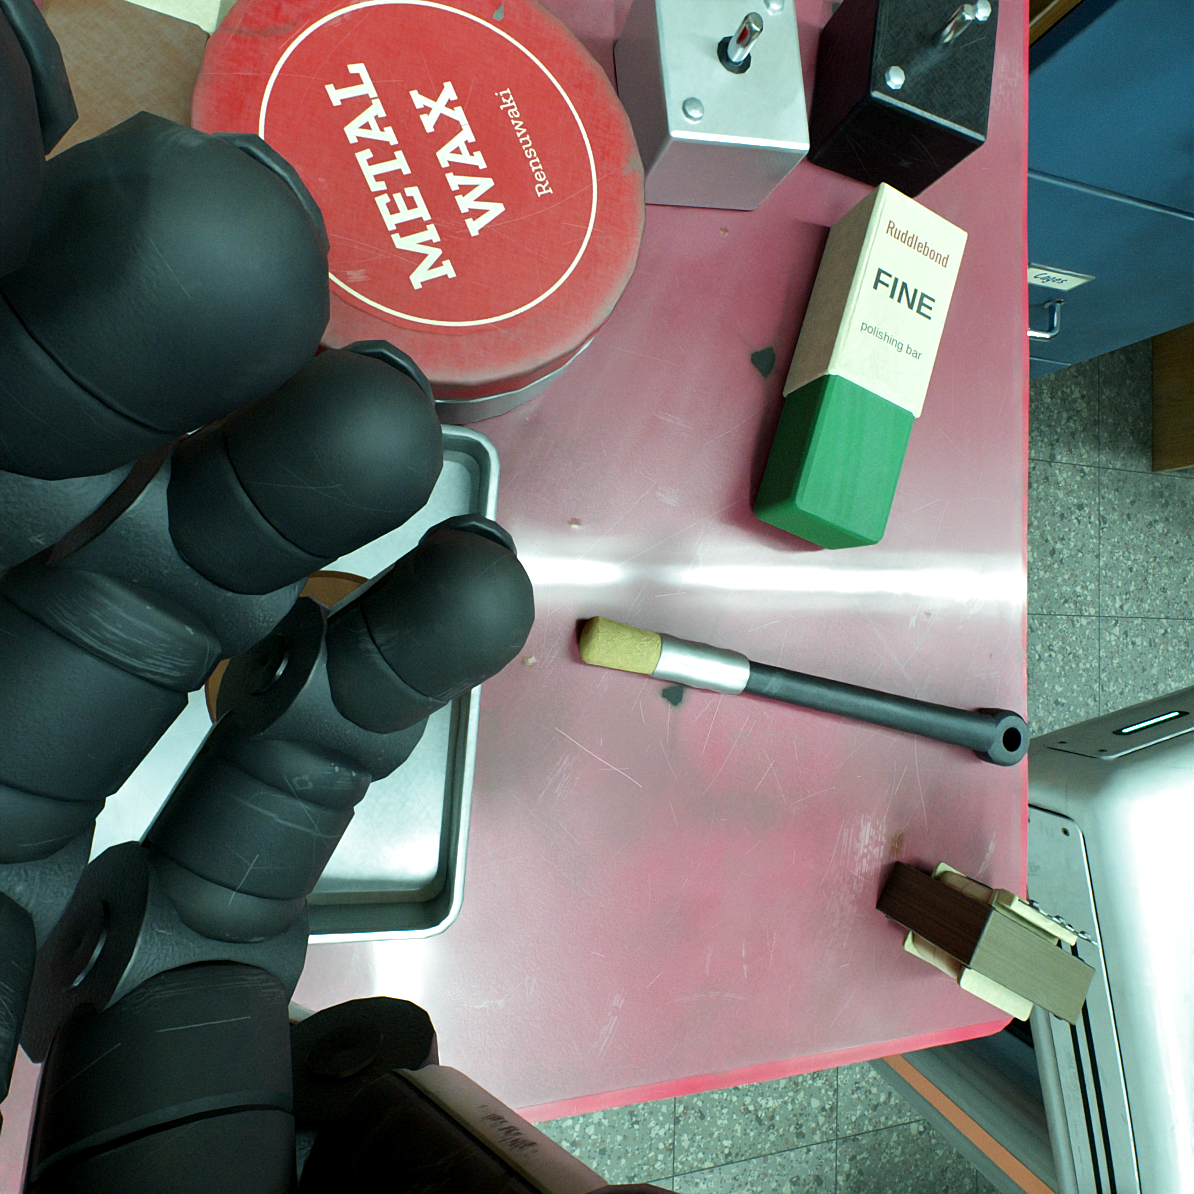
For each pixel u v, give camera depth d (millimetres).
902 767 202
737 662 175
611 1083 174
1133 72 355
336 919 144
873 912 197
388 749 89
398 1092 79
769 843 188
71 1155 60
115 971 69
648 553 181
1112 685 1305
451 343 132
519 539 171
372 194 129
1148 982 289
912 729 191
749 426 190
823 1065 192
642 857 178
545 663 172
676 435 184
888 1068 604
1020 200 222
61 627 63
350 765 85
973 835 208
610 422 179
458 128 134
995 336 217
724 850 184
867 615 200
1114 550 1317
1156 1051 291
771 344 193
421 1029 91
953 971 177
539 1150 71
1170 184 444
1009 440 217
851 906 195
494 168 136
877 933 198
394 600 78
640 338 182
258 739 79
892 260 177
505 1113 78
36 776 62
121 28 130
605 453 178
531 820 170
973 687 210
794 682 180
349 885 154
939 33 175
